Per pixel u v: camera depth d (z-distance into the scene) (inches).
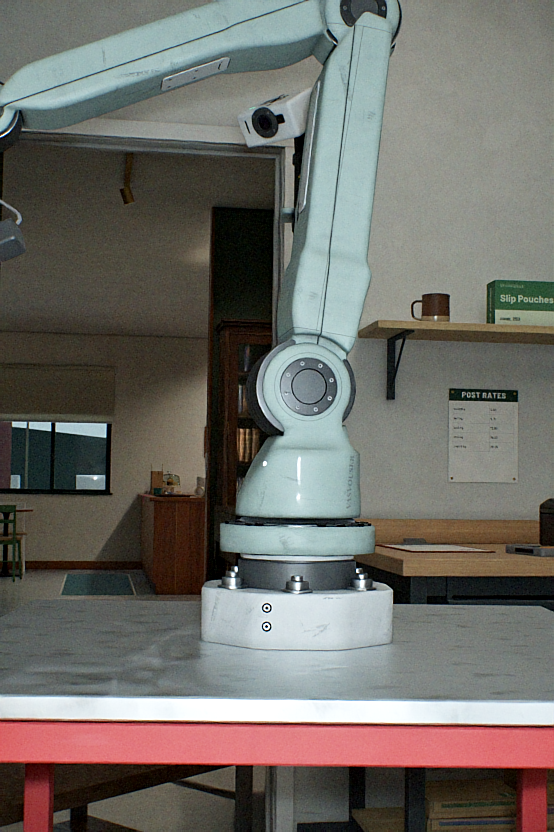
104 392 544.54
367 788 129.80
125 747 28.29
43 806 49.32
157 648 36.45
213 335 288.68
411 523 130.80
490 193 135.91
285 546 37.22
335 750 28.36
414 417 132.98
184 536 426.70
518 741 28.43
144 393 548.09
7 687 29.25
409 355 133.29
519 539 132.72
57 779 94.02
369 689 29.70
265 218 292.39
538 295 128.84
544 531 126.07
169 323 506.04
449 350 134.08
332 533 37.46
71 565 538.15
